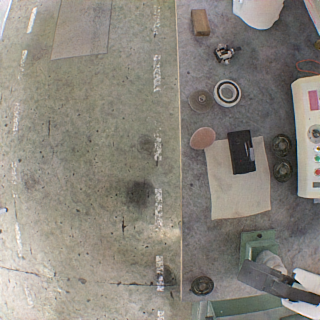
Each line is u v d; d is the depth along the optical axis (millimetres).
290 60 641
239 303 751
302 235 623
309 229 623
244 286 619
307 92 561
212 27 646
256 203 626
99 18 1530
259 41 644
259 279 227
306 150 570
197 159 633
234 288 619
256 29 645
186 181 631
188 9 648
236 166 602
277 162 608
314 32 645
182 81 640
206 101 619
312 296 172
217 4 649
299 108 593
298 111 600
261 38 644
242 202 627
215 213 626
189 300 619
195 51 643
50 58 1524
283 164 615
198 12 617
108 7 1533
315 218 624
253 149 594
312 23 646
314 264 619
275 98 637
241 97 638
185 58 642
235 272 621
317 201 622
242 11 617
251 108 636
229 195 628
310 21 647
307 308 170
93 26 1528
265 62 641
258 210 625
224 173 630
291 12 648
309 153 563
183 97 638
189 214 628
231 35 645
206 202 629
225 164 631
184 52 643
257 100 637
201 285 619
